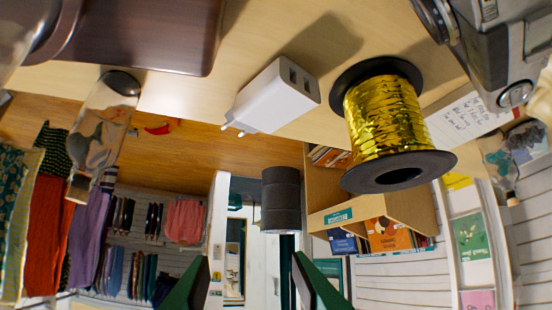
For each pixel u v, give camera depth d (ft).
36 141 2.643
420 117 0.416
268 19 0.369
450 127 0.635
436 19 0.206
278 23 0.377
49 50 0.232
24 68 0.360
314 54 0.447
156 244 9.086
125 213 9.031
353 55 0.445
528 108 0.527
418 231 3.258
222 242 7.276
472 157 0.959
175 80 0.500
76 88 0.476
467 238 1.968
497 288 1.434
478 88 0.269
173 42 0.299
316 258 7.882
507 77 0.191
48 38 0.233
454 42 0.227
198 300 0.202
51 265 1.894
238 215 12.603
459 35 0.210
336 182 6.250
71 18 0.198
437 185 2.605
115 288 7.173
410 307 3.467
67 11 0.187
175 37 0.291
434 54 0.420
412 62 0.449
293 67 0.462
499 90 0.220
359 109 0.469
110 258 7.298
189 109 0.610
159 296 6.383
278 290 9.570
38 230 2.021
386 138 0.398
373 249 4.043
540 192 1.930
